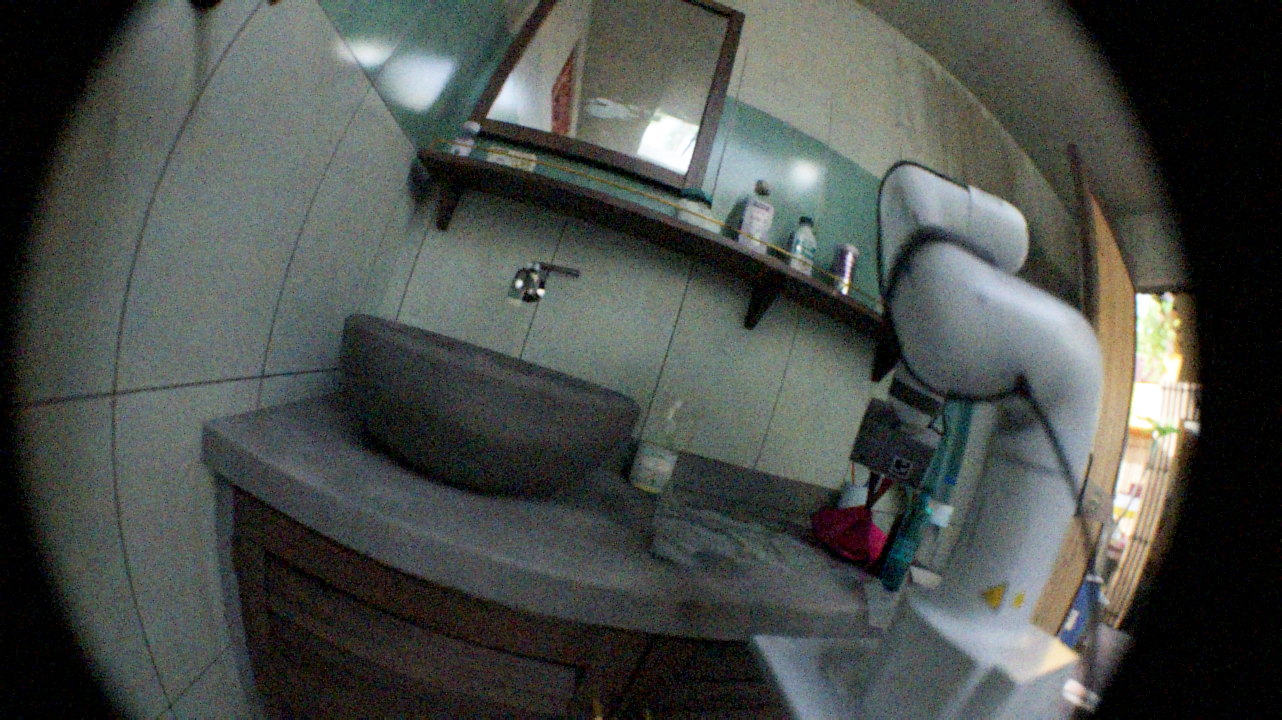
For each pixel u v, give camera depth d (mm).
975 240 263
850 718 156
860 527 576
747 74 805
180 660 216
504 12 659
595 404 432
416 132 607
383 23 348
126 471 183
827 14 831
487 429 392
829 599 401
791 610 370
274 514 320
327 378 609
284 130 297
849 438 865
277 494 312
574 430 425
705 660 371
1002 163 931
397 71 448
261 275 361
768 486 829
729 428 832
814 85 824
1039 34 444
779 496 833
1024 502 136
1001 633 120
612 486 689
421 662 350
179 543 257
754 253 688
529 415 400
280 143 302
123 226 142
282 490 313
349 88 369
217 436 301
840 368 854
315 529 319
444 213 721
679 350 814
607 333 799
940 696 113
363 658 342
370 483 377
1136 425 2527
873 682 168
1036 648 103
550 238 781
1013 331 144
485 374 383
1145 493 1321
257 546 318
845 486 802
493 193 753
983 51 682
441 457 412
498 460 416
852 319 786
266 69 222
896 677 152
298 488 315
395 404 389
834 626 379
